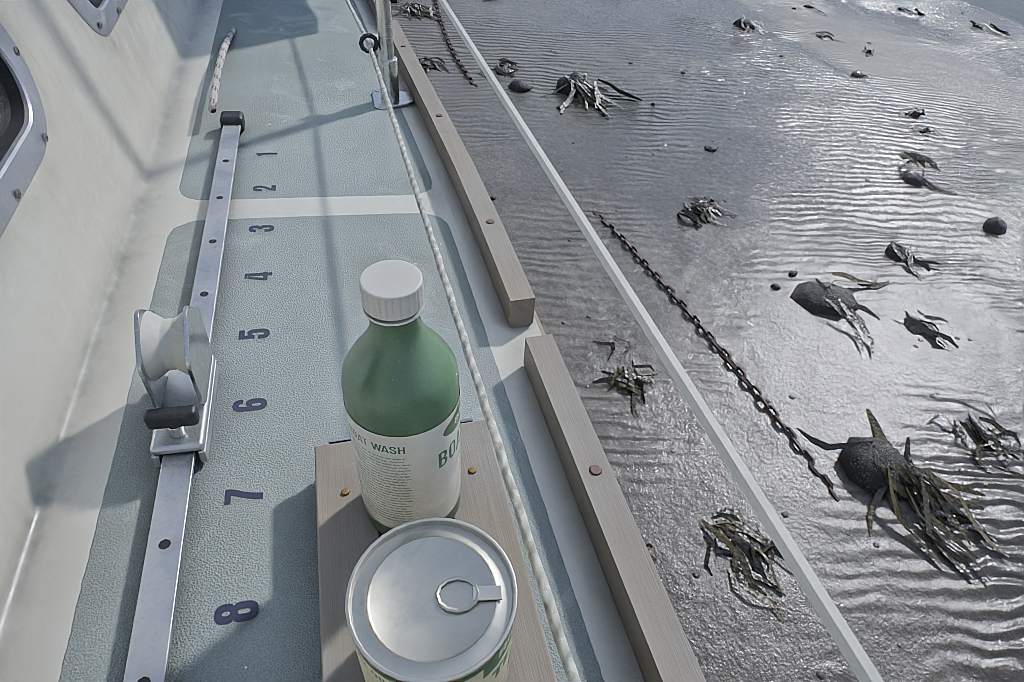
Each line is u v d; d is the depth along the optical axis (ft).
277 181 2.999
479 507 1.646
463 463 1.740
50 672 1.399
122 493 1.736
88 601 1.518
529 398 2.157
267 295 2.397
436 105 3.503
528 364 2.196
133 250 2.516
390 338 1.184
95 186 2.427
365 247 2.688
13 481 1.620
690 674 1.414
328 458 1.732
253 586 1.586
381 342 1.194
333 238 2.711
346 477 1.692
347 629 1.414
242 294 2.387
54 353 1.921
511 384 2.196
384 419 1.235
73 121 2.381
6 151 1.917
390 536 1.229
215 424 1.937
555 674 1.372
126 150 2.786
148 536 1.654
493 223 2.688
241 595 1.567
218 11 4.628
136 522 1.679
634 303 0.902
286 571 1.623
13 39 2.111
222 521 1.706
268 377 2.098
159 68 3.480
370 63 4.197
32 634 1.452
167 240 2.584
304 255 2.602
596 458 1.831
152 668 1.376
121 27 3.080
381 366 1.206
